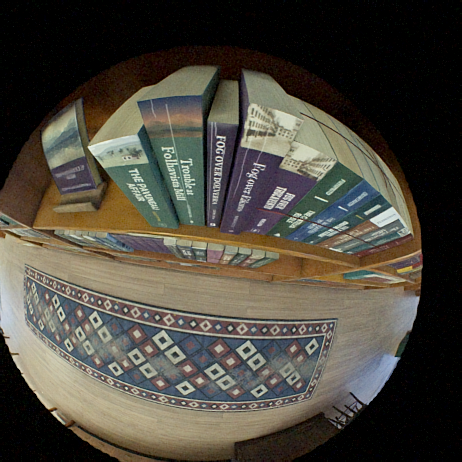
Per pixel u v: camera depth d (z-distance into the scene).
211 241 0.250
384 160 0.098
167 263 0.813
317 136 0.072
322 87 0.085
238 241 0.242
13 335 0.730
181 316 0.858
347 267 0.285
